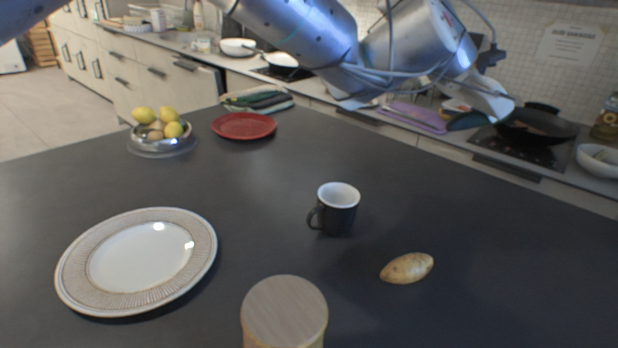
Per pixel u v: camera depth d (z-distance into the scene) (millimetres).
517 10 1394
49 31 4287
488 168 1119
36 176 846
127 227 686
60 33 3681
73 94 3757
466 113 684
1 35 233
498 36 1469
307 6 431
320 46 472
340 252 688
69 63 3838
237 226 735
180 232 689
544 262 702
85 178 853
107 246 646
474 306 595
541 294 629
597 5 1237
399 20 509
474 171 1020
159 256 636
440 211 833
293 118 1285
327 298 589
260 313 339
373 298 596
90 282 564
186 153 997
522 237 767
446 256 698
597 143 1226
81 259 604
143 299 540
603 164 956
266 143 1088
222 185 867
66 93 3769
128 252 640
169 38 2475
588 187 947
